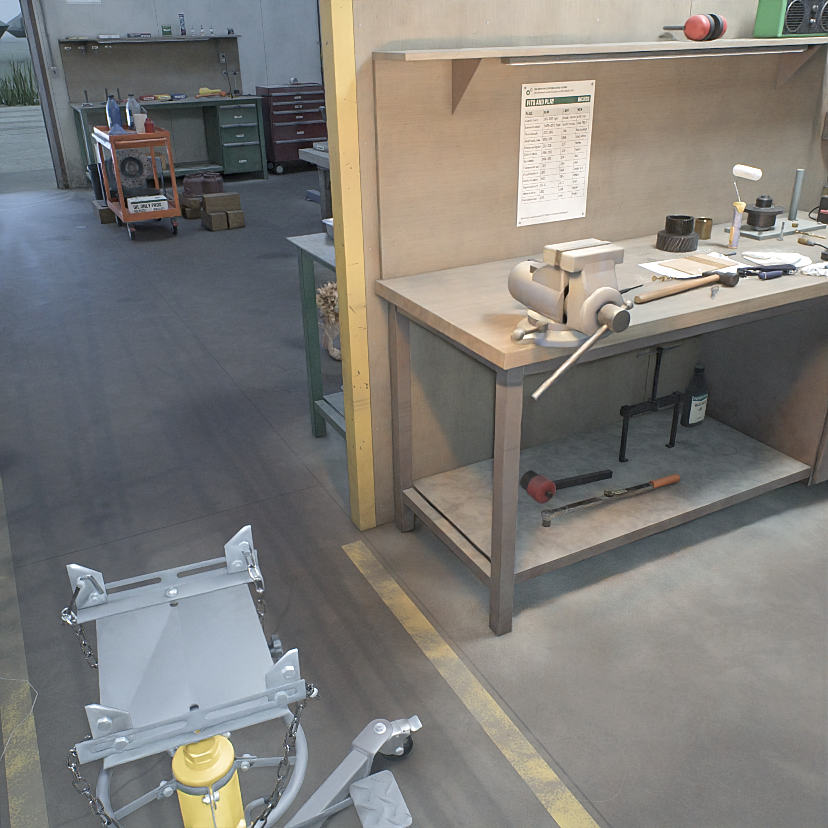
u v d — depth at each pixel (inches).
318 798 68.70
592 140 103.97
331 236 123.04
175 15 355.75
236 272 231.93
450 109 93.02
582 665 87.74
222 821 52.59
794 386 110.97
